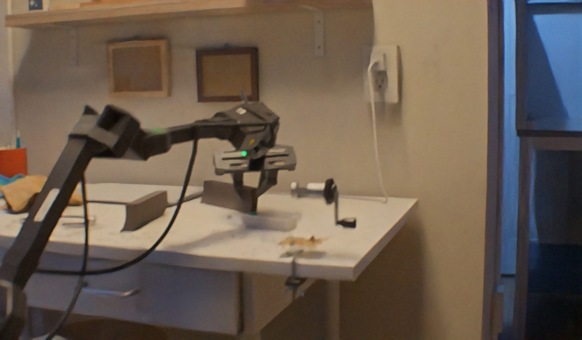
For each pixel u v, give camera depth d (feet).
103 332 4.712
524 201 7.601
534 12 9.870
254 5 4.507
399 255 4.773
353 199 4.626
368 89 4.613
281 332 5.159
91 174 5.607
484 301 4.840
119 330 4.756
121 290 3.432
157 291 3.355
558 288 7.757
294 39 4.866
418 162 4.656
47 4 5.348
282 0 4.436
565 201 10.529
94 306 3.506
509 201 10.807
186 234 3.618
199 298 3.275
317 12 4.772
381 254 4.818
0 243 3.642
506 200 10.794
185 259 3.232
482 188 4.522
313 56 4.832
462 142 4.536
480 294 4.601
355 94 4.757
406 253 4.754
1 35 5.732
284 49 4.901
